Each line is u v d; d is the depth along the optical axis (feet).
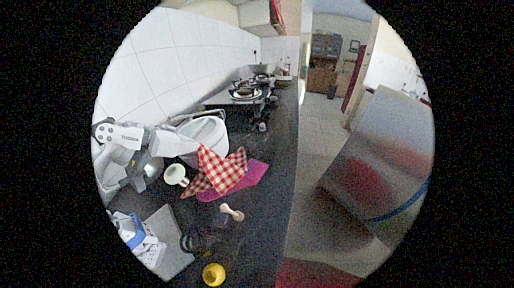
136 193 0.694
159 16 0.648
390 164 0.999
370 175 1.226
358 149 1.375
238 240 0.535
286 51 4.149
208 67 1.902
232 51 2.497
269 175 0.908
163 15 0.685
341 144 4.892
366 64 3.362
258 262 0.434
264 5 1.816
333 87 8.739
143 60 0.761
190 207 0.683
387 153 1.044
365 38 6.201
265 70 2.278
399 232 0.754
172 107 1.391
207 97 2.127
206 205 0.707
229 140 1.282
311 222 2.558
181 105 1.551
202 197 0.744
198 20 1.216
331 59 9.114
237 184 0.840
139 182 0.337
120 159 0.542
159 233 0.459
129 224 0.269
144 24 0.548
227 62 2.449
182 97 1.531
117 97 0.613
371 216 1.239
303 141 5.211
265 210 0.687
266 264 0.424
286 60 4.449
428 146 0.616
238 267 0.409
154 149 0.360
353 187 1.485
